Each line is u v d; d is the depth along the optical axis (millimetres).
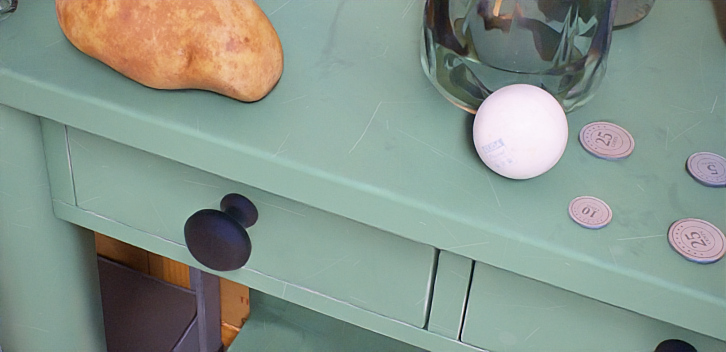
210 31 464
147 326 1242
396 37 538
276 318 1130
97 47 482
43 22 533
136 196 582
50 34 526
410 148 478
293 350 1101
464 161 474
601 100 510
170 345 1224
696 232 447
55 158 592
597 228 448
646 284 432
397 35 539
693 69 533
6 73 505
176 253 600
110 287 1281
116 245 1326
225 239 526
